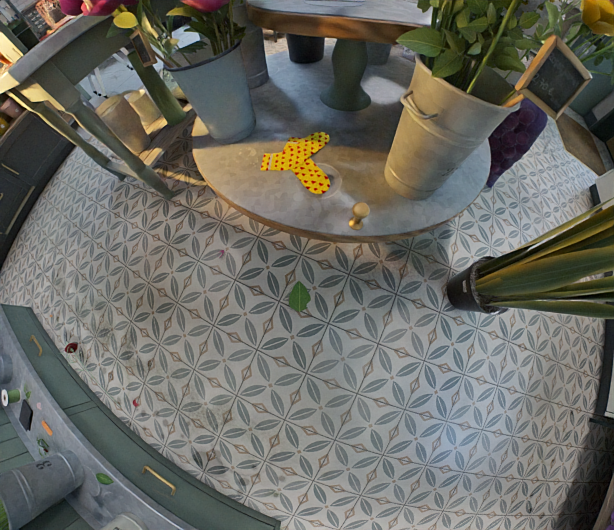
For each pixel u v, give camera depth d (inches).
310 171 20.79
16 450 10.72
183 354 26.67
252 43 19.56
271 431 23.86
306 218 19.41
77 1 5.24
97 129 16.56
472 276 23.70
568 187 36.13
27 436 13.47
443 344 26.93
